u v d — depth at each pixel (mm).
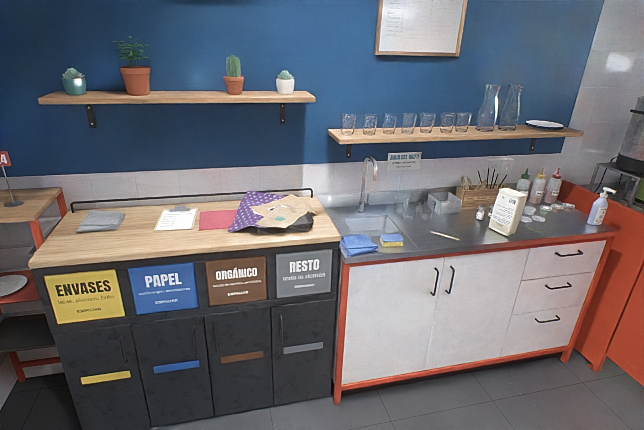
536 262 2084
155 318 1739
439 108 2180
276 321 1899
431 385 2296
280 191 2110
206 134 1946
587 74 2312
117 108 1808
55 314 1627
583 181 2636
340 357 2018
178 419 2005
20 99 1706
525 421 2099
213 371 1932
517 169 2471
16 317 2053
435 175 2349
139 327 1737
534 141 2407
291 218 1837
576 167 2574
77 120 1790
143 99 1637
